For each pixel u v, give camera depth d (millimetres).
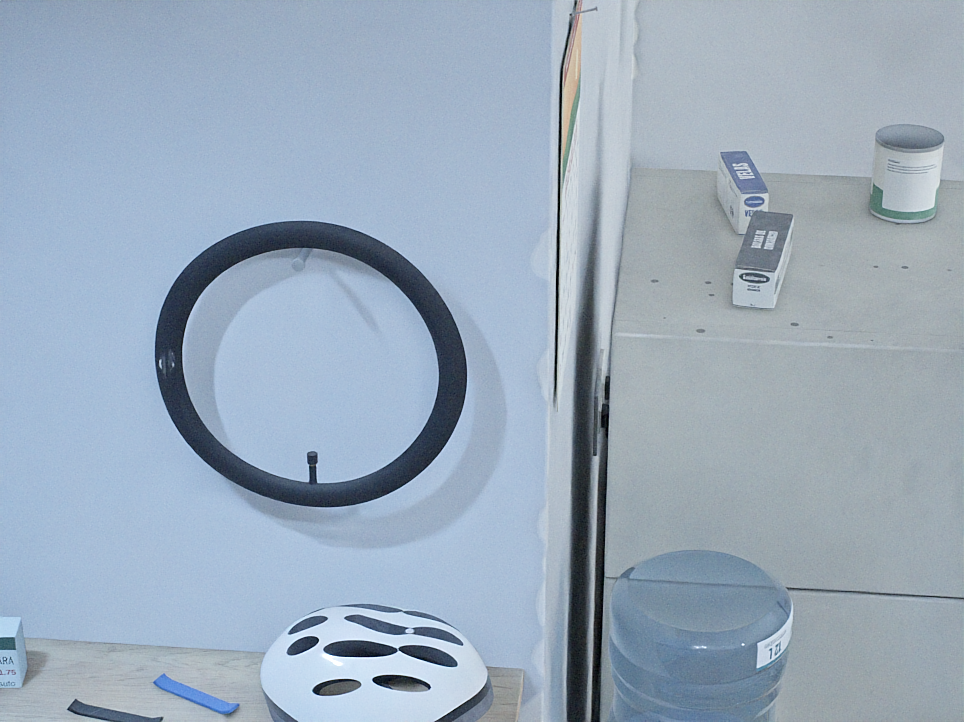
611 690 3126
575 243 2689
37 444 2519
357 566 2552
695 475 2942
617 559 3019
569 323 2644
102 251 2391
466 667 2439
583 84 2794
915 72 4582
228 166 2326
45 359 2464
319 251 2363
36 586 2615
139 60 2279
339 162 2310
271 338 2420
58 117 2320
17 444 2522
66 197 2364
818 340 2834
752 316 2897
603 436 4104
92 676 2579
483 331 2388
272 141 2307
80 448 2516
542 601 2548
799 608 3026
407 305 2382
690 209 3214
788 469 2923
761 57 4602
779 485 2936
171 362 2396
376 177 2314
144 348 2443
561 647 2948
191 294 2358
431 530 2518
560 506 2750
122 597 2610
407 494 2498
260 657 2613
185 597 2600
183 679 2574
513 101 2257
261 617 2602
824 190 3277
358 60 2253
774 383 2863
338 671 2402
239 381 2451
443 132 2281
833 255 3070
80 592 2613
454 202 2318
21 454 2528
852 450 2898
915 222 3167
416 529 2519
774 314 2903
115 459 2518
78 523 2566
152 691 2553
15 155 2347
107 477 2531
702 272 3019
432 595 2561
